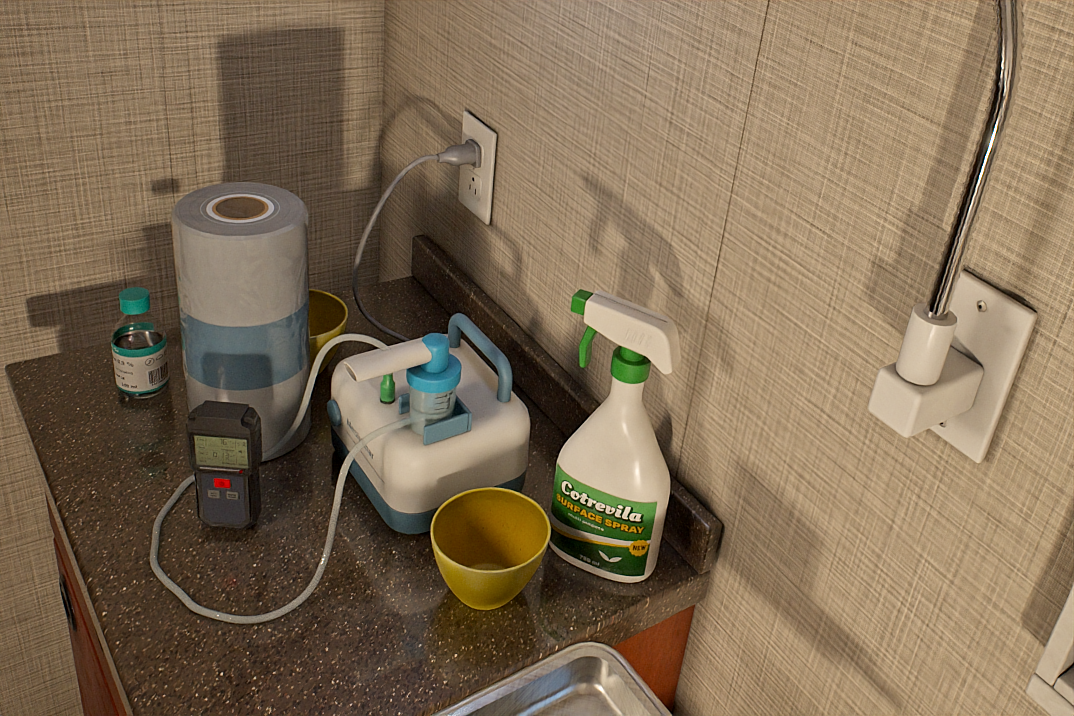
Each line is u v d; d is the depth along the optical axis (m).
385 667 0.827
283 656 0.822
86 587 0.854
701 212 0.893
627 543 0.917
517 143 1.113
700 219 0.895
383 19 1.312
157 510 0.934
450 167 1.247
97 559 0.876
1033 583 0.694
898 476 0.772
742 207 0.850
